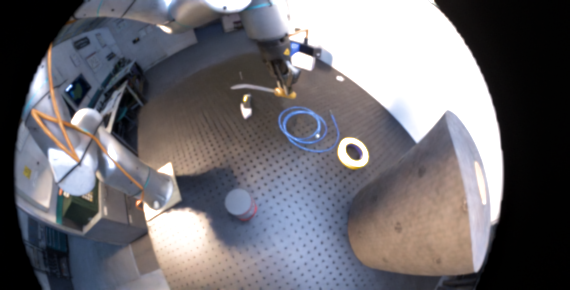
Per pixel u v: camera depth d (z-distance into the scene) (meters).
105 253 1.233
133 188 0.358
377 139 0.527
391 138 0.525
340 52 0.644
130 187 0.347
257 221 0.456
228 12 0.127
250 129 0.601
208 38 3.867
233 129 0.611
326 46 0.699
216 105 0.691
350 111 0.600
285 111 0.625
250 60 0.872
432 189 0.116
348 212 0.432
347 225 0.416
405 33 0.209
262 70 0.792
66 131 0.101
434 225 0.103
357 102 0.624
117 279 1.081
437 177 0.107
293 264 0.391
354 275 0.345
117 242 1.103
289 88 0.359
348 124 0.570
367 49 0.473
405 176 0.194
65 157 0.107
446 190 0.086
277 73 0.342
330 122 0.581
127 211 1.086
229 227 0.456
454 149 0.071
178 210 0.494
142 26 2.134
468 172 0.053
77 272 0.987
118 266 1.164
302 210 0.454
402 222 0.180
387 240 0.219
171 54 3.654
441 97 0.234
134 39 2.326
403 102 0.472
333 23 0.514
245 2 0.124
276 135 0.576
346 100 0.633
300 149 0.546
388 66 0.431
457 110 0.168
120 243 1.156
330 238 0.408
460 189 0.059
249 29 0.205
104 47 1.355
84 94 0.941
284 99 0.659
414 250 0.141
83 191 0.172
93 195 0.736
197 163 0.563
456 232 0.055
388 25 0.255
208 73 0.857
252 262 0.406
